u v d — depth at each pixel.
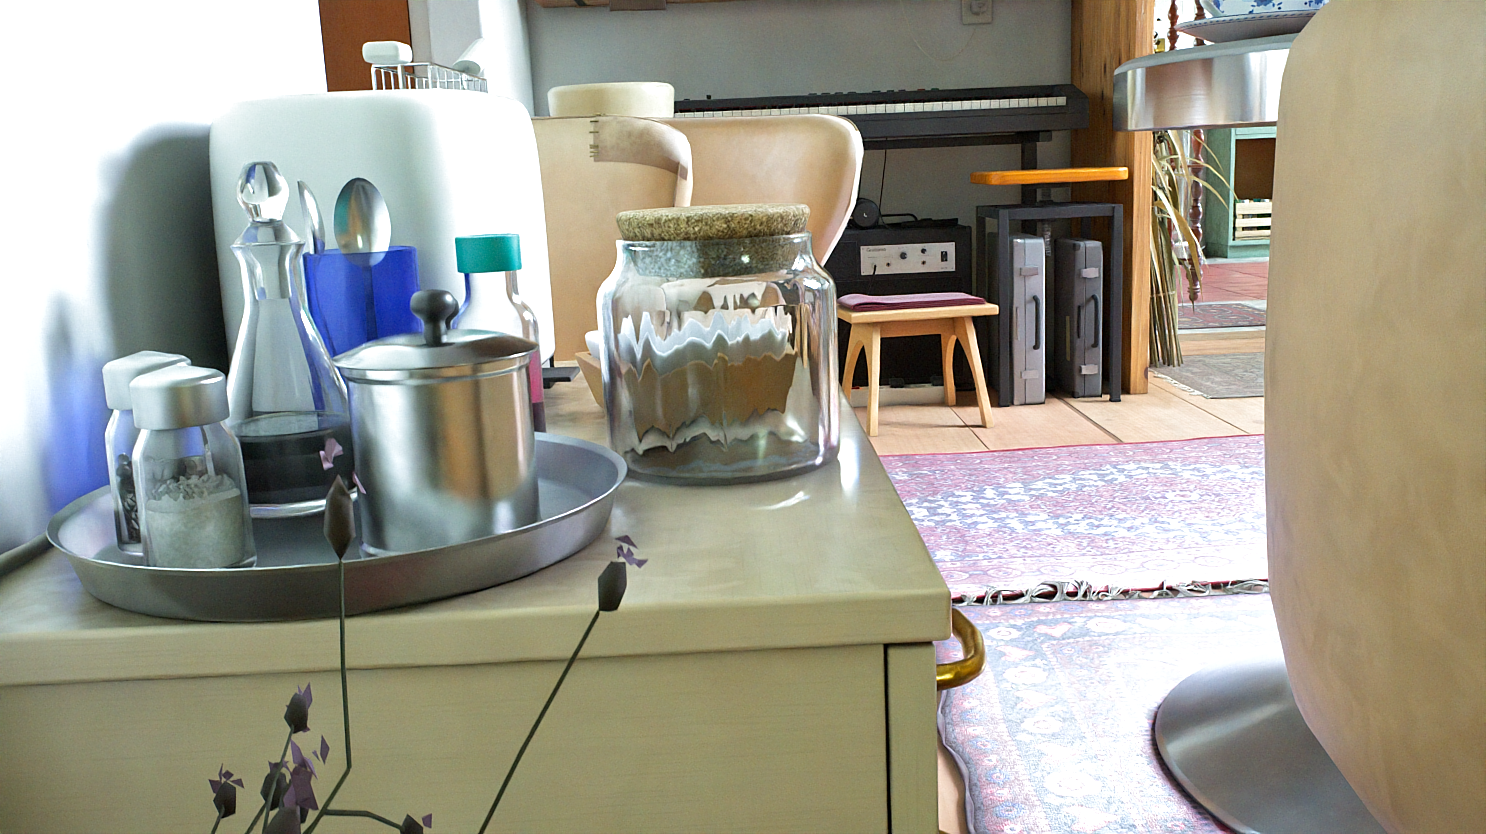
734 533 0.545
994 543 2.045
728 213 0.609
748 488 0.619
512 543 0.483
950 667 0.590
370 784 0.480
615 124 1.176
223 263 0.747
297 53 1.005
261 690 0.472
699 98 3.652
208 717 0.473
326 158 0.719
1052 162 3.710
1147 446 2.666
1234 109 1.003
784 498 0.598
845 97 3.365
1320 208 0.499
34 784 0.477
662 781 0.482
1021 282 3.116
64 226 0.637
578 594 0.476
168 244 0.755
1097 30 3.387
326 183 0.721
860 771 0.484
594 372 0.785
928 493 2.362
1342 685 0.509
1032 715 1.430
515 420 0.508
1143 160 3.142
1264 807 1.171
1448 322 0.425
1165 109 1.082
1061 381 3.341
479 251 0.659
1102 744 1.353
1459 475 0.428
